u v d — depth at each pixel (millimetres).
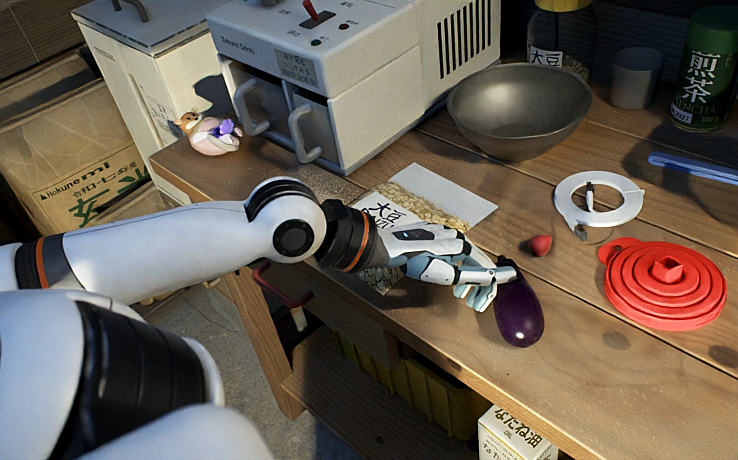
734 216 758
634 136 903
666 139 884
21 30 1808
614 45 1024
